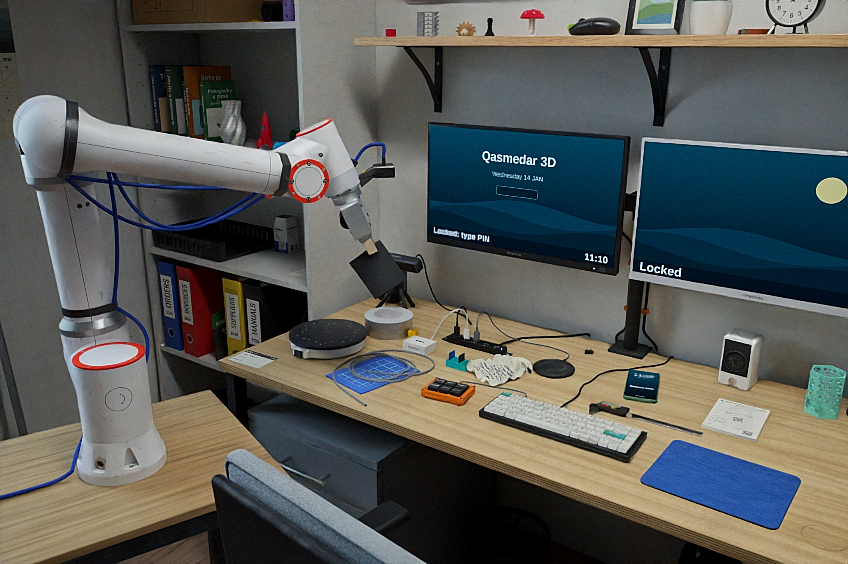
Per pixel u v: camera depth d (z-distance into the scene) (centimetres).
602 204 170.6
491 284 212.4
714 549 116.1
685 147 156.7
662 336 186.2
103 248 132.2
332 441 170.7
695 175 156.9
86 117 113.9
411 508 178.0
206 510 120.6
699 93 166.9
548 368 174.2
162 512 118.4
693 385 168.2
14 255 222.4
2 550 109.2
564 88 185.1
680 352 184.5
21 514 117.7
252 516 86.8
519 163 180.5
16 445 138.1
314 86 197.3
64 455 134.8
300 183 131.1
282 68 235.9
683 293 180.3
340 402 159.0
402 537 177.0
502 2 189.1
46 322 234.4
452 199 194.5
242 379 183.4
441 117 208.3
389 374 171.4
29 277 227.3
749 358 162.6
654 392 162.2
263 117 223.6
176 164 119.9
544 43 162.1
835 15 148.3
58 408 243.2
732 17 159.2
